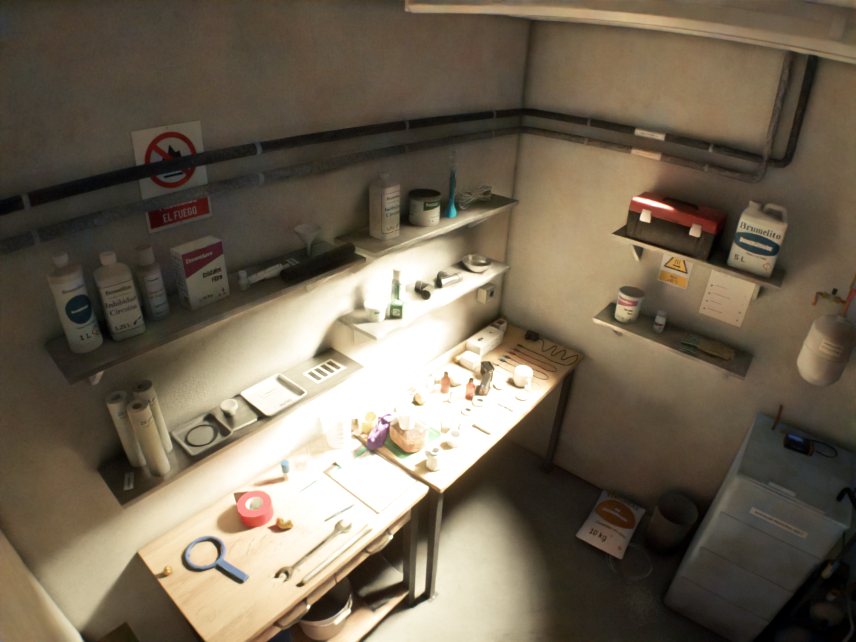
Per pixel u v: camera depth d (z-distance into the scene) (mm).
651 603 2435
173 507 1705
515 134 2574
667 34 1953
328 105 1627
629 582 2552
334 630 2055
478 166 2422
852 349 1768
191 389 1610
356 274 2039
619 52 2117
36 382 1191
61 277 1049
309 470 2039
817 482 1851
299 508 1867
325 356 2014
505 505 3017
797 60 1668
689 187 2158
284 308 1808
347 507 1877
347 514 1858
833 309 1919
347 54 1602
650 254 2400
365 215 1957
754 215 1869
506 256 2966
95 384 1334
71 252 1164
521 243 2865
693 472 2665
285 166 1591
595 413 2965
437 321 2637
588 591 2510
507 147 2560
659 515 2620
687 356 2219
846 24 645
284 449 2070
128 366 1402
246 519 1755
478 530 2850
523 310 3033
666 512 2798
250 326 1716
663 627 2310
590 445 3077
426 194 1992
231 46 1291
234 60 1316
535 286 2913
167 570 1552
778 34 721
